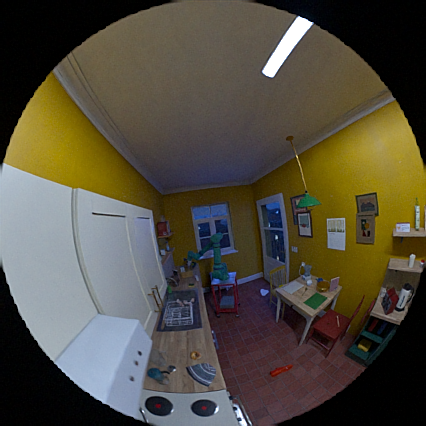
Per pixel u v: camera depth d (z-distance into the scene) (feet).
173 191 9.791
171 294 5.258
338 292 2.784
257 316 5.759
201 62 1.090
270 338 3.764
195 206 10.631
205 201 10.274
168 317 3.439
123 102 1.517
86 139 1.356
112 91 1.069
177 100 2.048
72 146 1.006
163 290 2.761
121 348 0.343
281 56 0.661
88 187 1.677
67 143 0.853
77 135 1.048
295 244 6.383
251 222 10.871
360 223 2.344
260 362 2.480
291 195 6.291
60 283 0.339
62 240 0.492
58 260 0.397
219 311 6.310
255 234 10.889
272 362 2.270
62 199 0.525
